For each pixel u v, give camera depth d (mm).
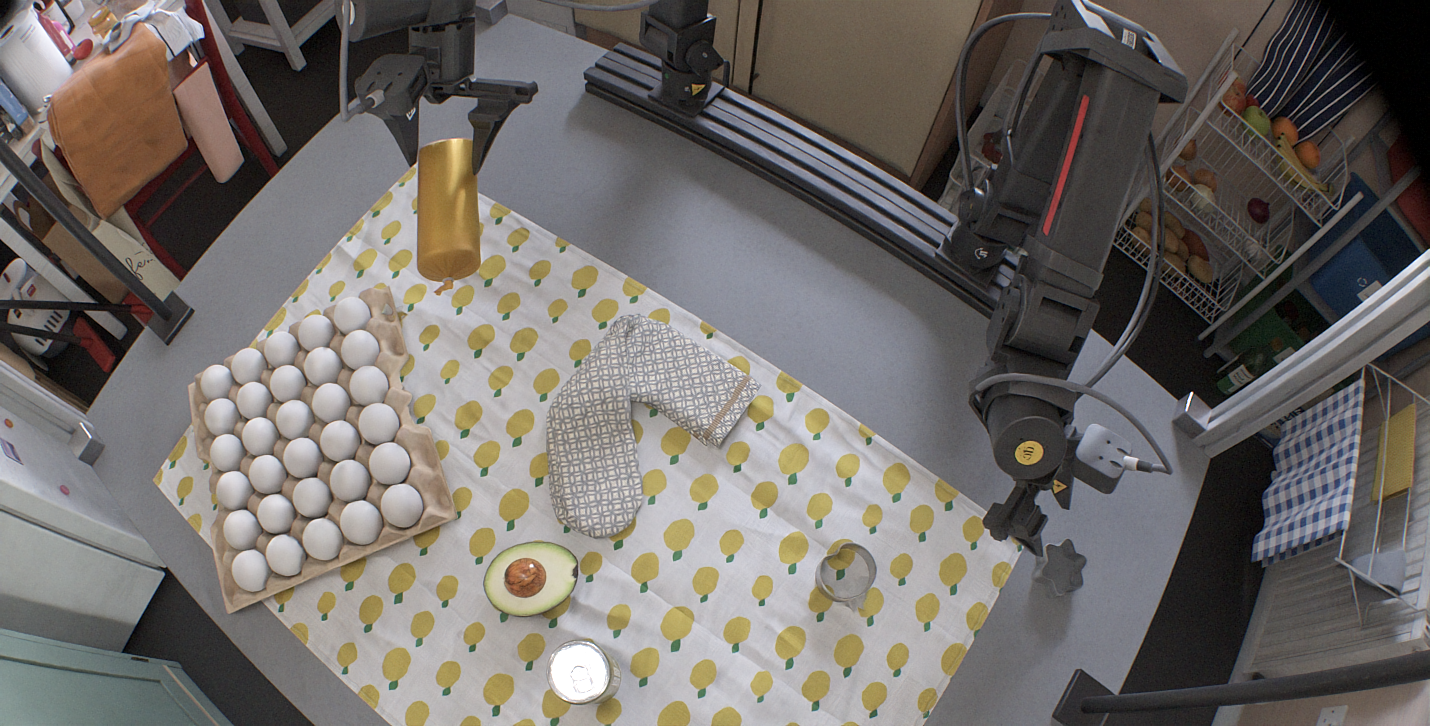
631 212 854
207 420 730
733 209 855
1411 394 1062
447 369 800
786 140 838
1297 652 1117
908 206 814
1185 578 1508
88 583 1226
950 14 1112
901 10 1175
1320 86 932
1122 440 563
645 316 791
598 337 809
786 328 813
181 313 816
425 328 813
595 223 850
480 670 716
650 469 770
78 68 1068
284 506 712
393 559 745
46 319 1518
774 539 751
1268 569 1494
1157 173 502
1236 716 1329
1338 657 964
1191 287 1728
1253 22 997
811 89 1530
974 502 762
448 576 741
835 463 772
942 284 824
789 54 1465
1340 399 1030
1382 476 879
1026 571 742
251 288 835
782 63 1504
